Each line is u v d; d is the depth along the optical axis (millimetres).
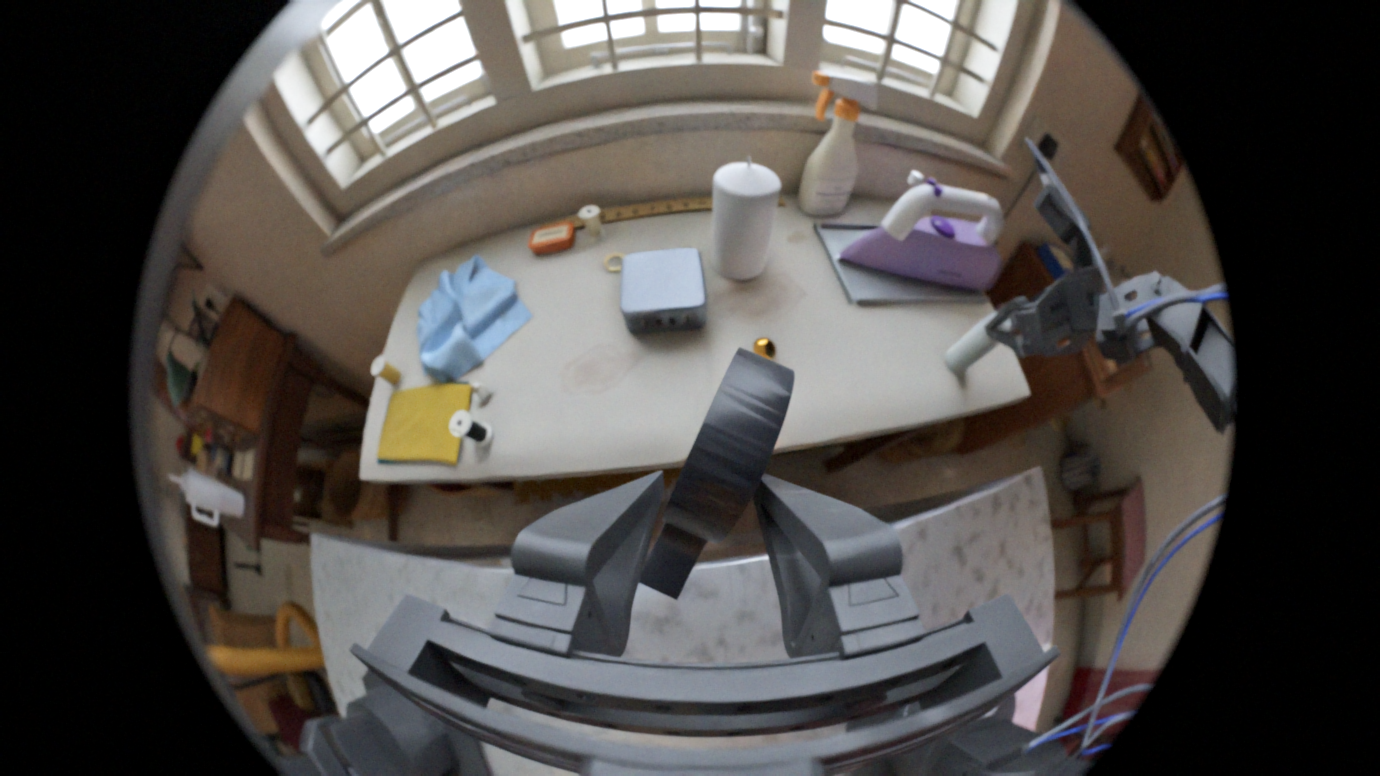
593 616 67
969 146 345
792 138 386
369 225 355
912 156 387
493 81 273
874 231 344
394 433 333
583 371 355
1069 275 132
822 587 64
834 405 326
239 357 299
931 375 333
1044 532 228
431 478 317
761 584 254
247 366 330
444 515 1017
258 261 267
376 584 249
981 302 372
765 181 280
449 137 329
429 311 395
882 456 995
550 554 66
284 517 404
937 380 330
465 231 460
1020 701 135
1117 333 84
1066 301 144
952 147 336
